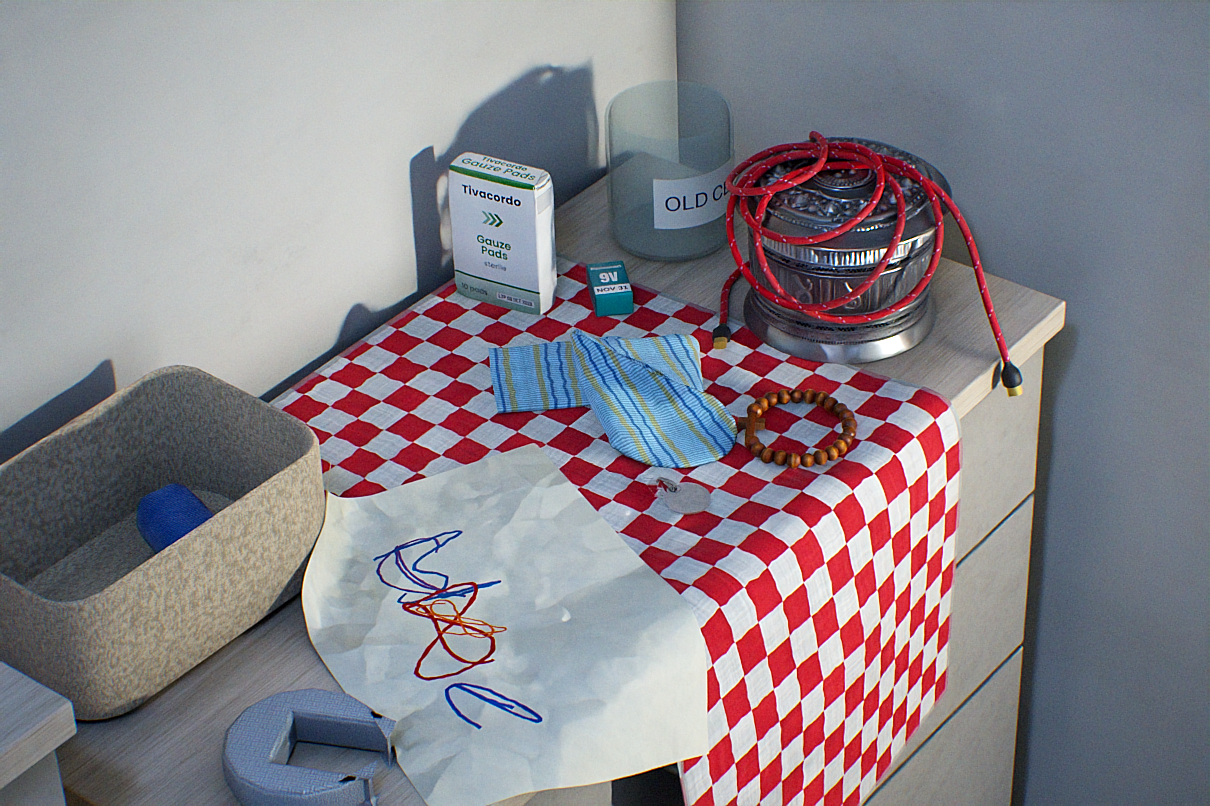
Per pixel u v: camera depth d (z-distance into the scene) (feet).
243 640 5.635
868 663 6.109
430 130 6.516
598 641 5.574
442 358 6.432
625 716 5.461
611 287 6.543
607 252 6.788
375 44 6.250
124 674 5.363
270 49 5.973
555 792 5.484
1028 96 6.600
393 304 6.625
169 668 5.467
